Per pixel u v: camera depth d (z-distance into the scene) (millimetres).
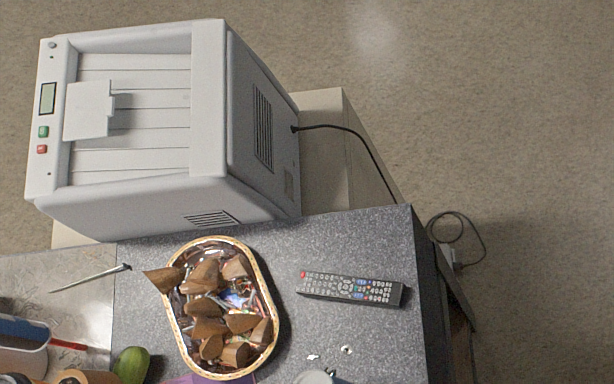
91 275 879
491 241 1851
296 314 868
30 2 2081
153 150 836
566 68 2039
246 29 2063
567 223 1873
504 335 1765
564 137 1961
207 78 825
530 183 1911
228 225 909
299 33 2062
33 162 784
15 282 874
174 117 857
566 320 1782
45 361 836
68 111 809
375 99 1991
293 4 2097
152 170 827
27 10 2071
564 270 1827
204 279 822
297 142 1067
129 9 2080
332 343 857
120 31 846
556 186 1909
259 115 910
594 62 2047
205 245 883
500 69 2033
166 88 866
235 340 852
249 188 850
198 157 790
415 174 1913
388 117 1972
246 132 854
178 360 846
